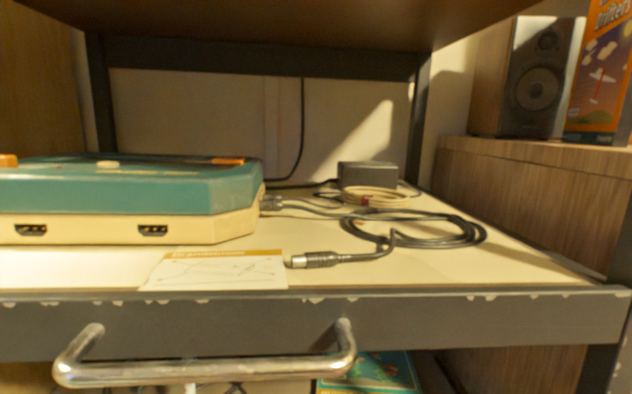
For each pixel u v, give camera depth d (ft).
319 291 0.636
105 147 1.821
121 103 1.922
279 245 0.915
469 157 1.696
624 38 1.105
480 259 0.870
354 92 2.028
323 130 2.068
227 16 1.343
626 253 0.718
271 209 1.113
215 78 1.935
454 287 0.672
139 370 0.490
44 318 0.582
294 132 2.055
